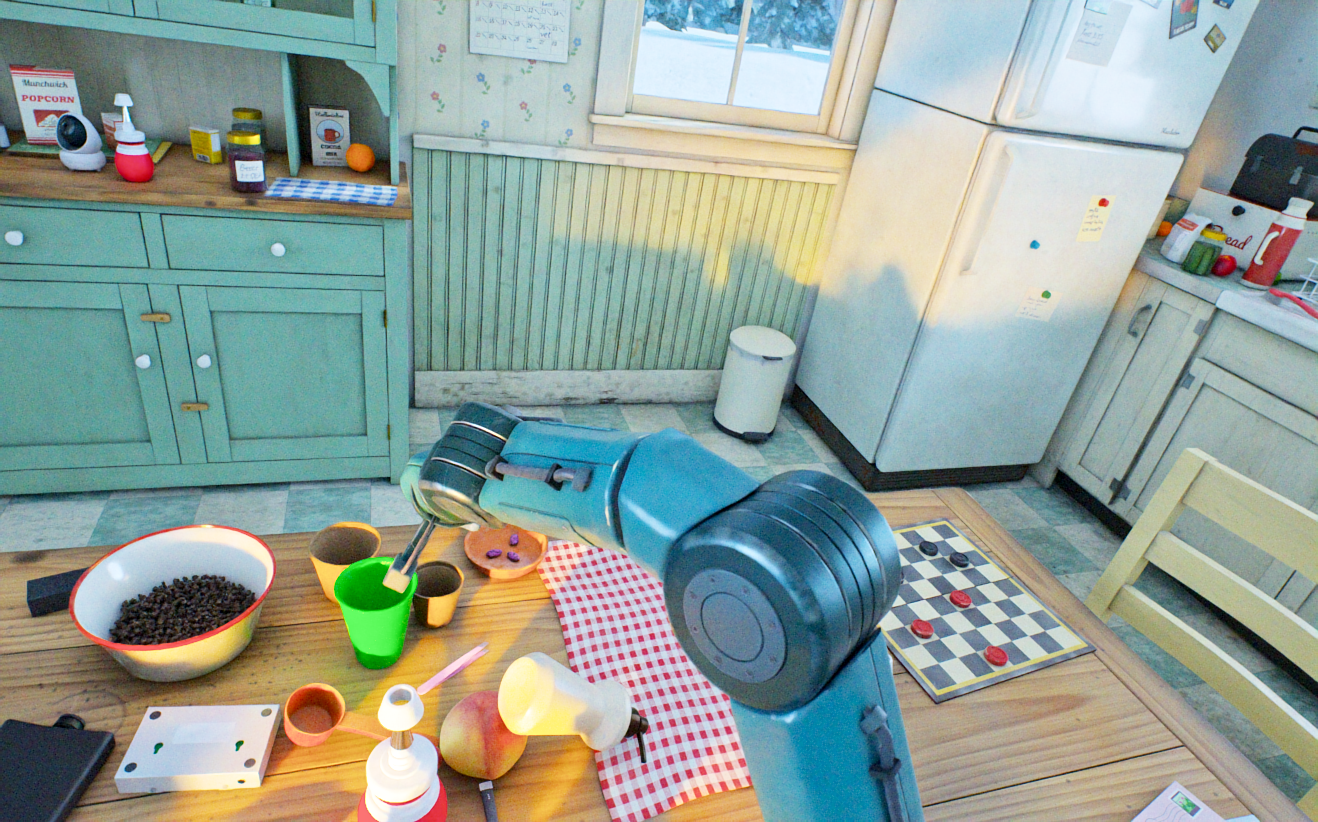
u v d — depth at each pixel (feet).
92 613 2.589
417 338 8.637
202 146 6.489
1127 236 7.914
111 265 5.958
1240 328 7.402
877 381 8.662
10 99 6.409
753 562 1.047
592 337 9.294
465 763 2.367
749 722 1.159
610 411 9.678
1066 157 7.176
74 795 2.185
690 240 9.023
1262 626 3.626
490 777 2.386
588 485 1.295
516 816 2.388
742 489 1.200
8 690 2.492
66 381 6.325
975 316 7.856
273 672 2.705
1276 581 7.103
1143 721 3.132
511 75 7.559
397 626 2.684
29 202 5.588
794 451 9.513
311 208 6.102
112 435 6.665
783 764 1.138
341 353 6.899
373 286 6.646
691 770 2.616
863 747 1.116
